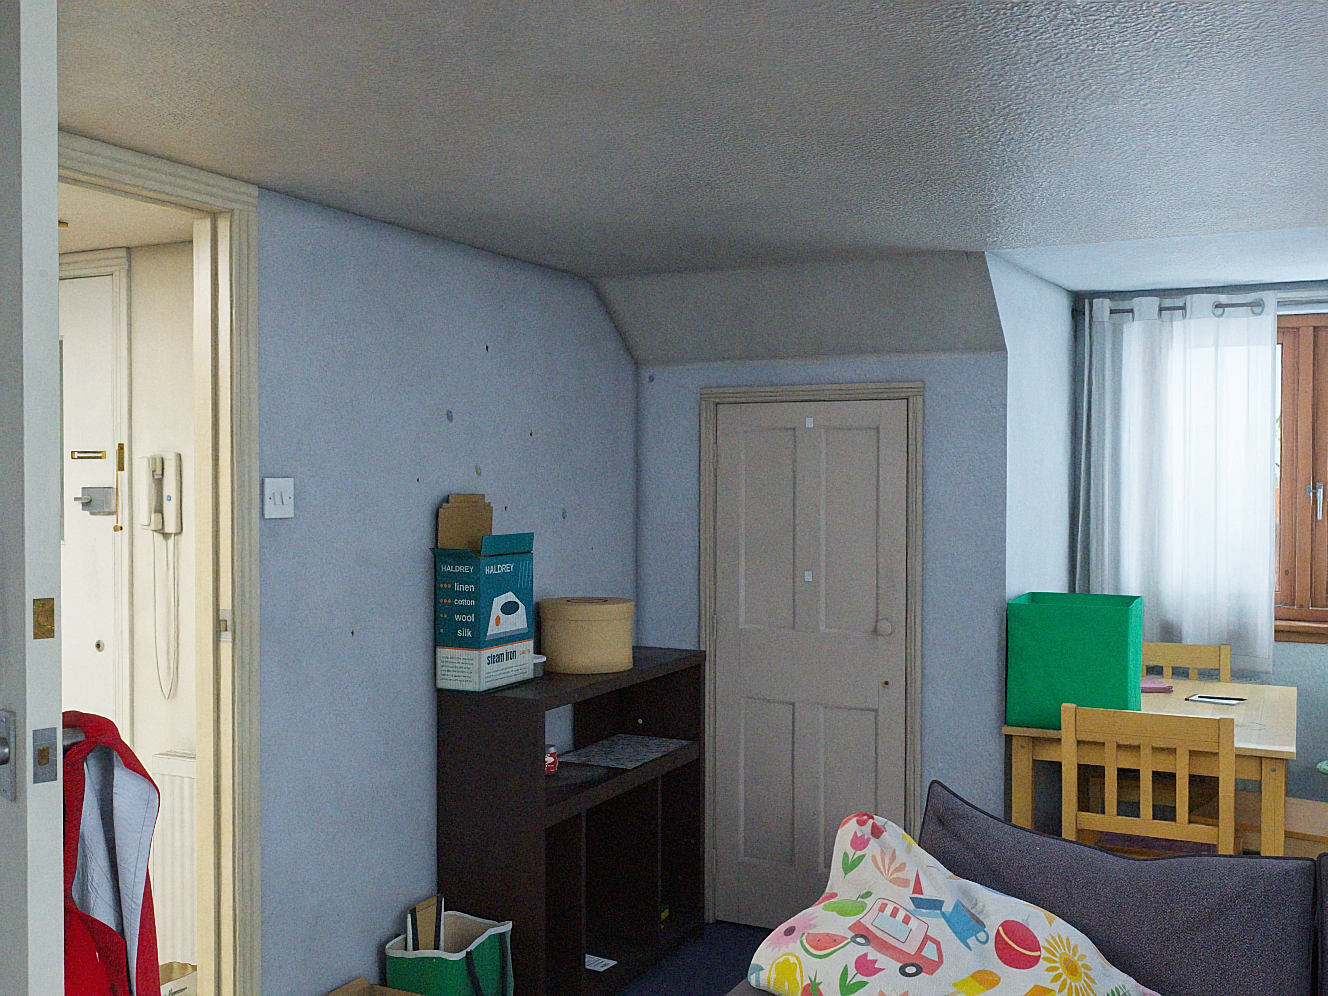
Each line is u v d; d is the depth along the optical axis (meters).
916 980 2.081
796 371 4.043
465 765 3.270
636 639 4.305
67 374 3.570
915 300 3.693
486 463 3.501
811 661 4.039
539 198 2.826
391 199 2.840
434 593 3.297
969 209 2.932
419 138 2.324
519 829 3.204
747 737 4.150
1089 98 2.068
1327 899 2.159
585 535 3.990
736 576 4.144
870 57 1.868
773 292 3.824
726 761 4.171
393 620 3.149
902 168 2.542
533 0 1.647
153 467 3.358
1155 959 2.161
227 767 2.683
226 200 2.633
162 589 3.428
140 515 3.357
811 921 2.244
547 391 3.780
